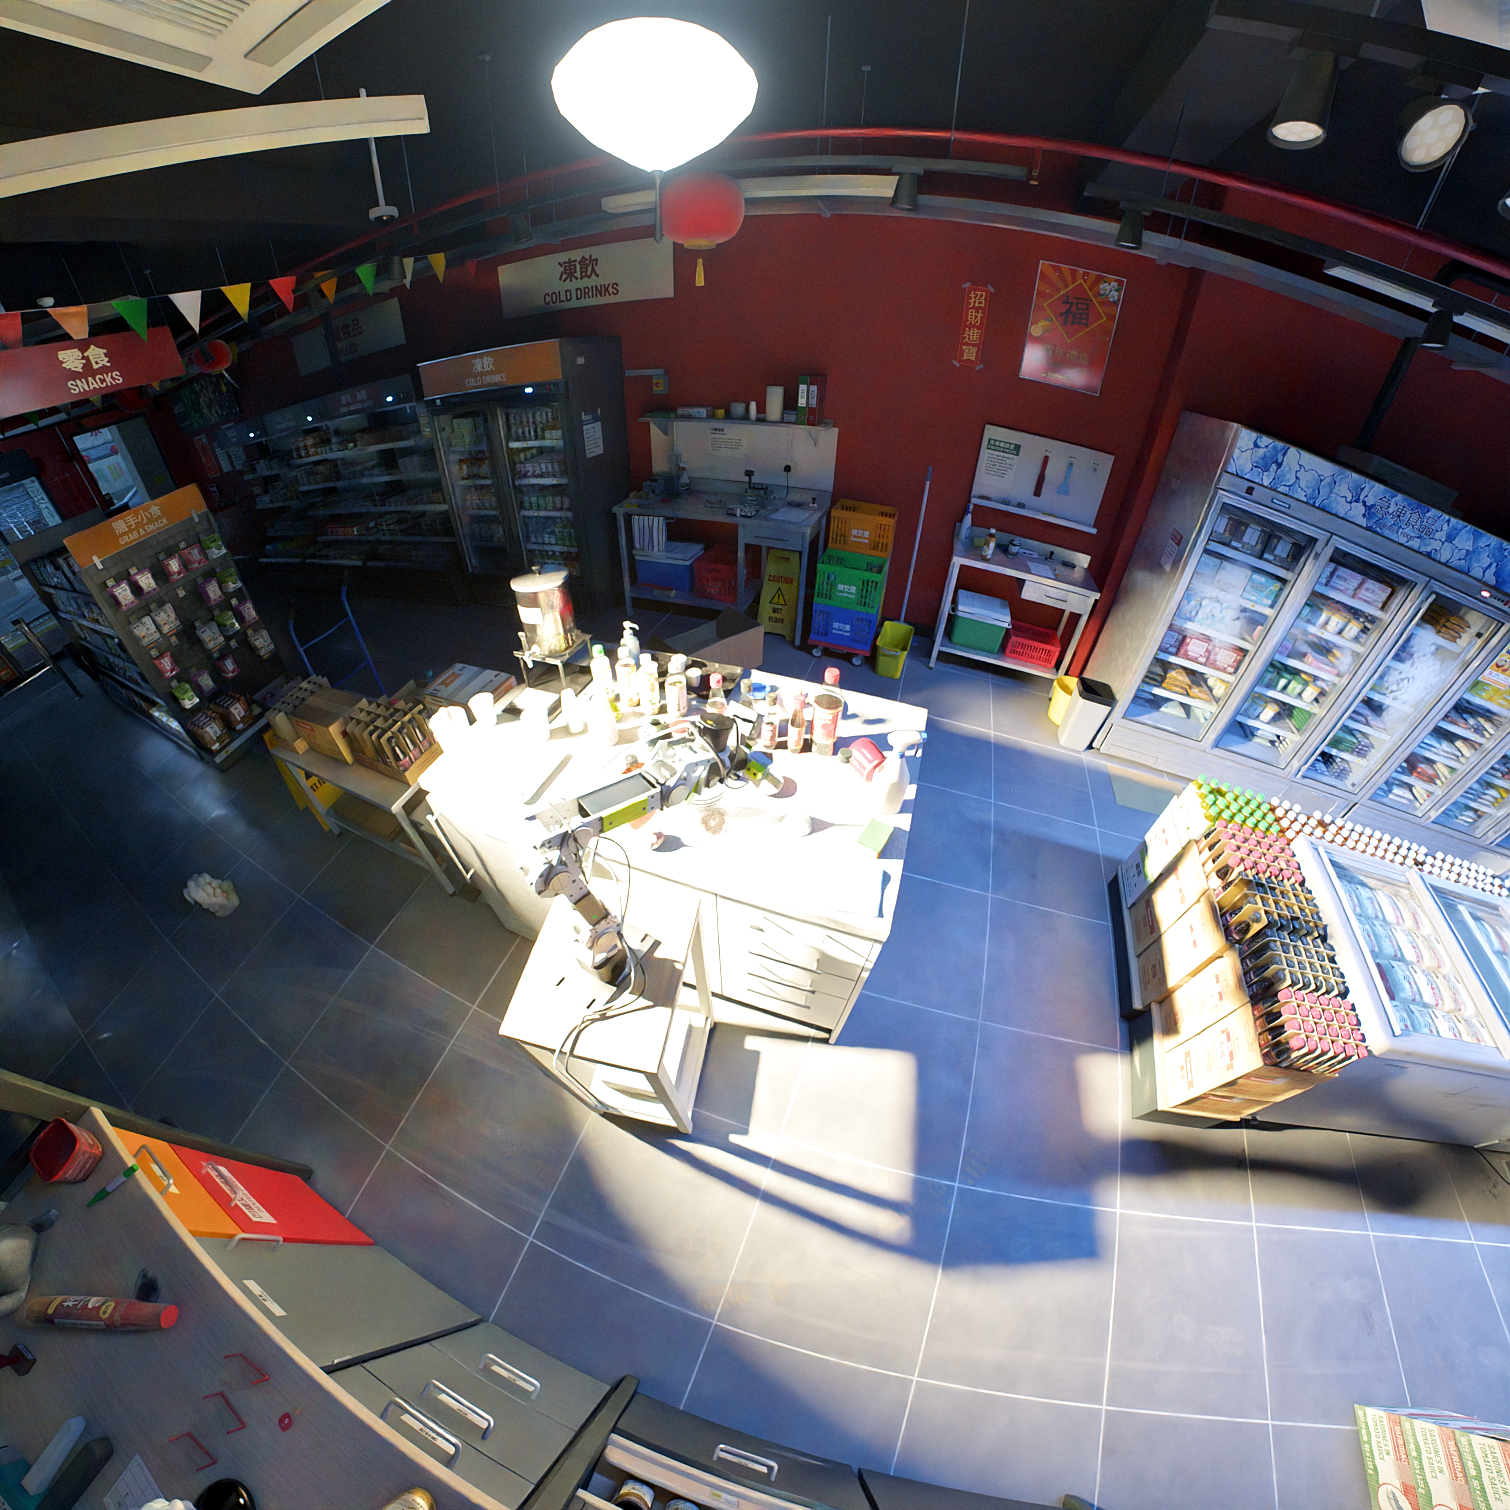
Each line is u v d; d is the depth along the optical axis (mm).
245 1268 574
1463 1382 599
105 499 4056
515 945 1980
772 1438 853
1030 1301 1083
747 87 481
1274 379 1733
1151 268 1770
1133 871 2025
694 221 1314
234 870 2096
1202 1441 705
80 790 2413
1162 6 623
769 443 3253
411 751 1729
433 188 2048
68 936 1639
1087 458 2597
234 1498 279
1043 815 2570
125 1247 464
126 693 2824
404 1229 1172
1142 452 2414
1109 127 1144
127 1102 1208
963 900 2198
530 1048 1004
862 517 3049
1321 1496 535
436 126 1387
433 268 2522
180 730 2500
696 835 1312
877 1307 1117
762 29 995
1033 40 878
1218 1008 1268
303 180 1431
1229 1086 1126
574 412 2833
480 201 2373
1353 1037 908
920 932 2086
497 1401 623
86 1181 513
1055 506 2871
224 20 378
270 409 4055
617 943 988
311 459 3715
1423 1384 633
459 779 1427
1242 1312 927
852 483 3276
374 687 3292
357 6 448
